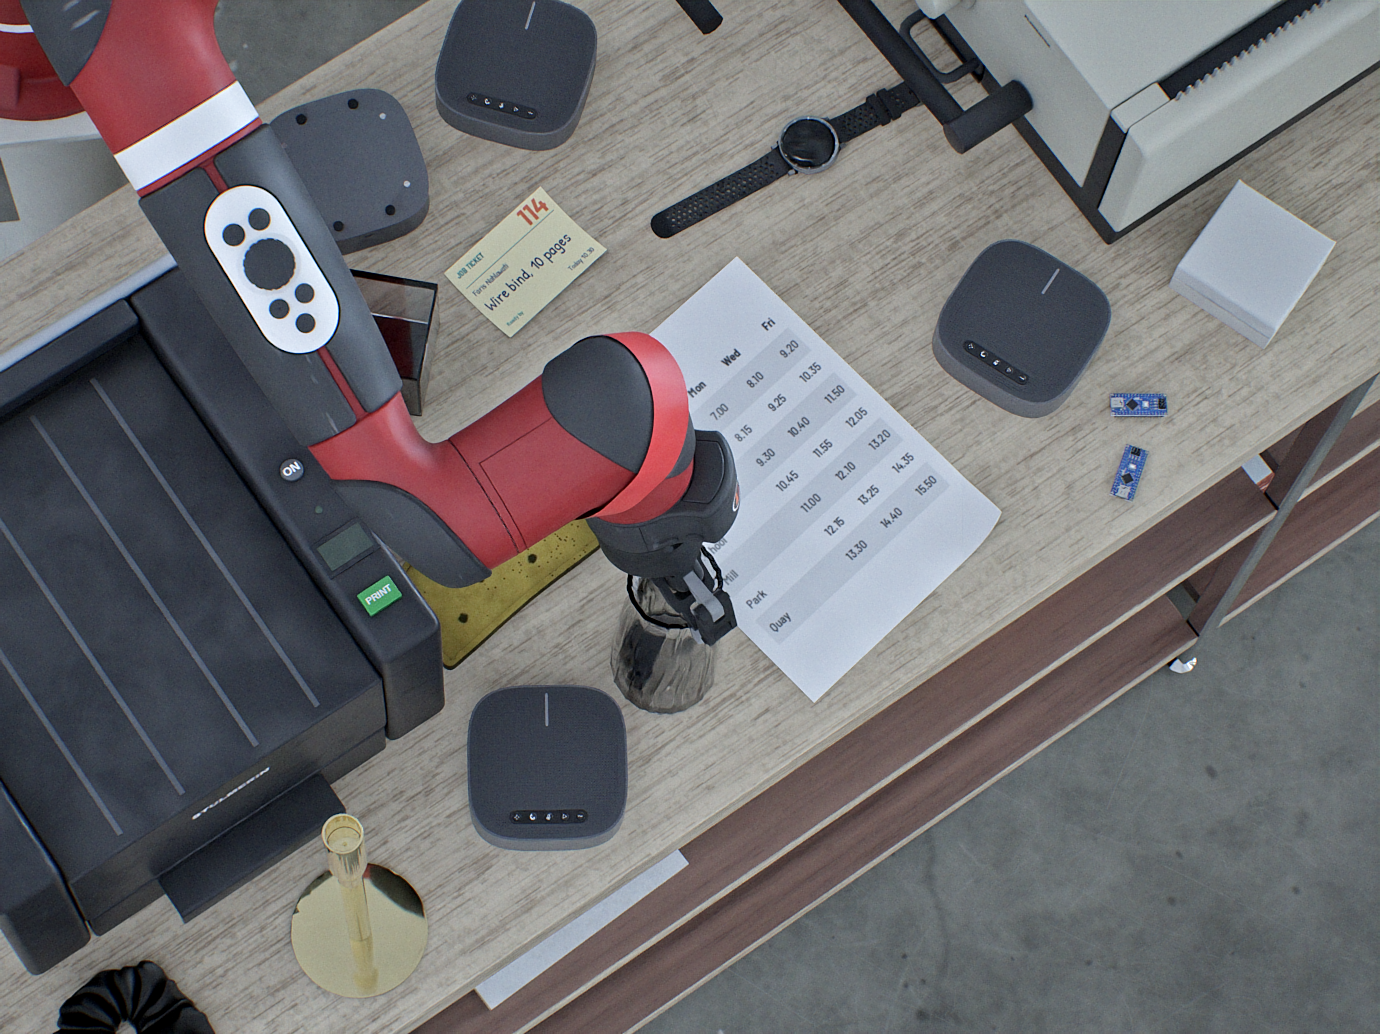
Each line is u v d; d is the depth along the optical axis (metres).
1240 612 3.773
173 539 2.548
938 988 3.632
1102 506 2.792
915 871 3.669
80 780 2.490
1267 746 3.728
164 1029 2.610
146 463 2.565
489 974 2.681
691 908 3.116
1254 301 2.805
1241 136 2.802
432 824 2.689
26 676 2.512
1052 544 2.781
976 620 2.758
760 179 2.866
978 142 2.797
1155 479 2.801
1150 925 3.663
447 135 2.865
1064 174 2.845
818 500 2.782
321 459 2.248
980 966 3.641
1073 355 2.797
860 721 2.755
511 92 2.845
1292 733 3.734
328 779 2.660
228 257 2.196
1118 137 2.701
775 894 3.522
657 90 2.886
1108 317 2.810
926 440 2.801
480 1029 3.075
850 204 2.863
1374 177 2.891
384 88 2.876
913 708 3.182
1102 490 2.796
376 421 2.227
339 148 2.823
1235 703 3.741
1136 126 2.680
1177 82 2.704
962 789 3.564
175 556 2.544
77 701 2.508
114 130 2.193
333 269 2.222
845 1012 3.620
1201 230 2.869
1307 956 3.660
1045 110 2.794
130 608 2.531
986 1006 3.629
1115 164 2.742
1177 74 2.706
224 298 2.210
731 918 3.513
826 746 2.754
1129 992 3.640
